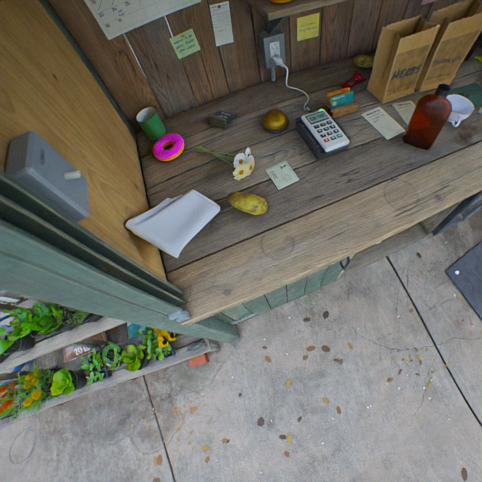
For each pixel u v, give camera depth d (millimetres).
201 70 823
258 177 774
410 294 1397
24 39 379
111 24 596
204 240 716
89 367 1074
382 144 776
